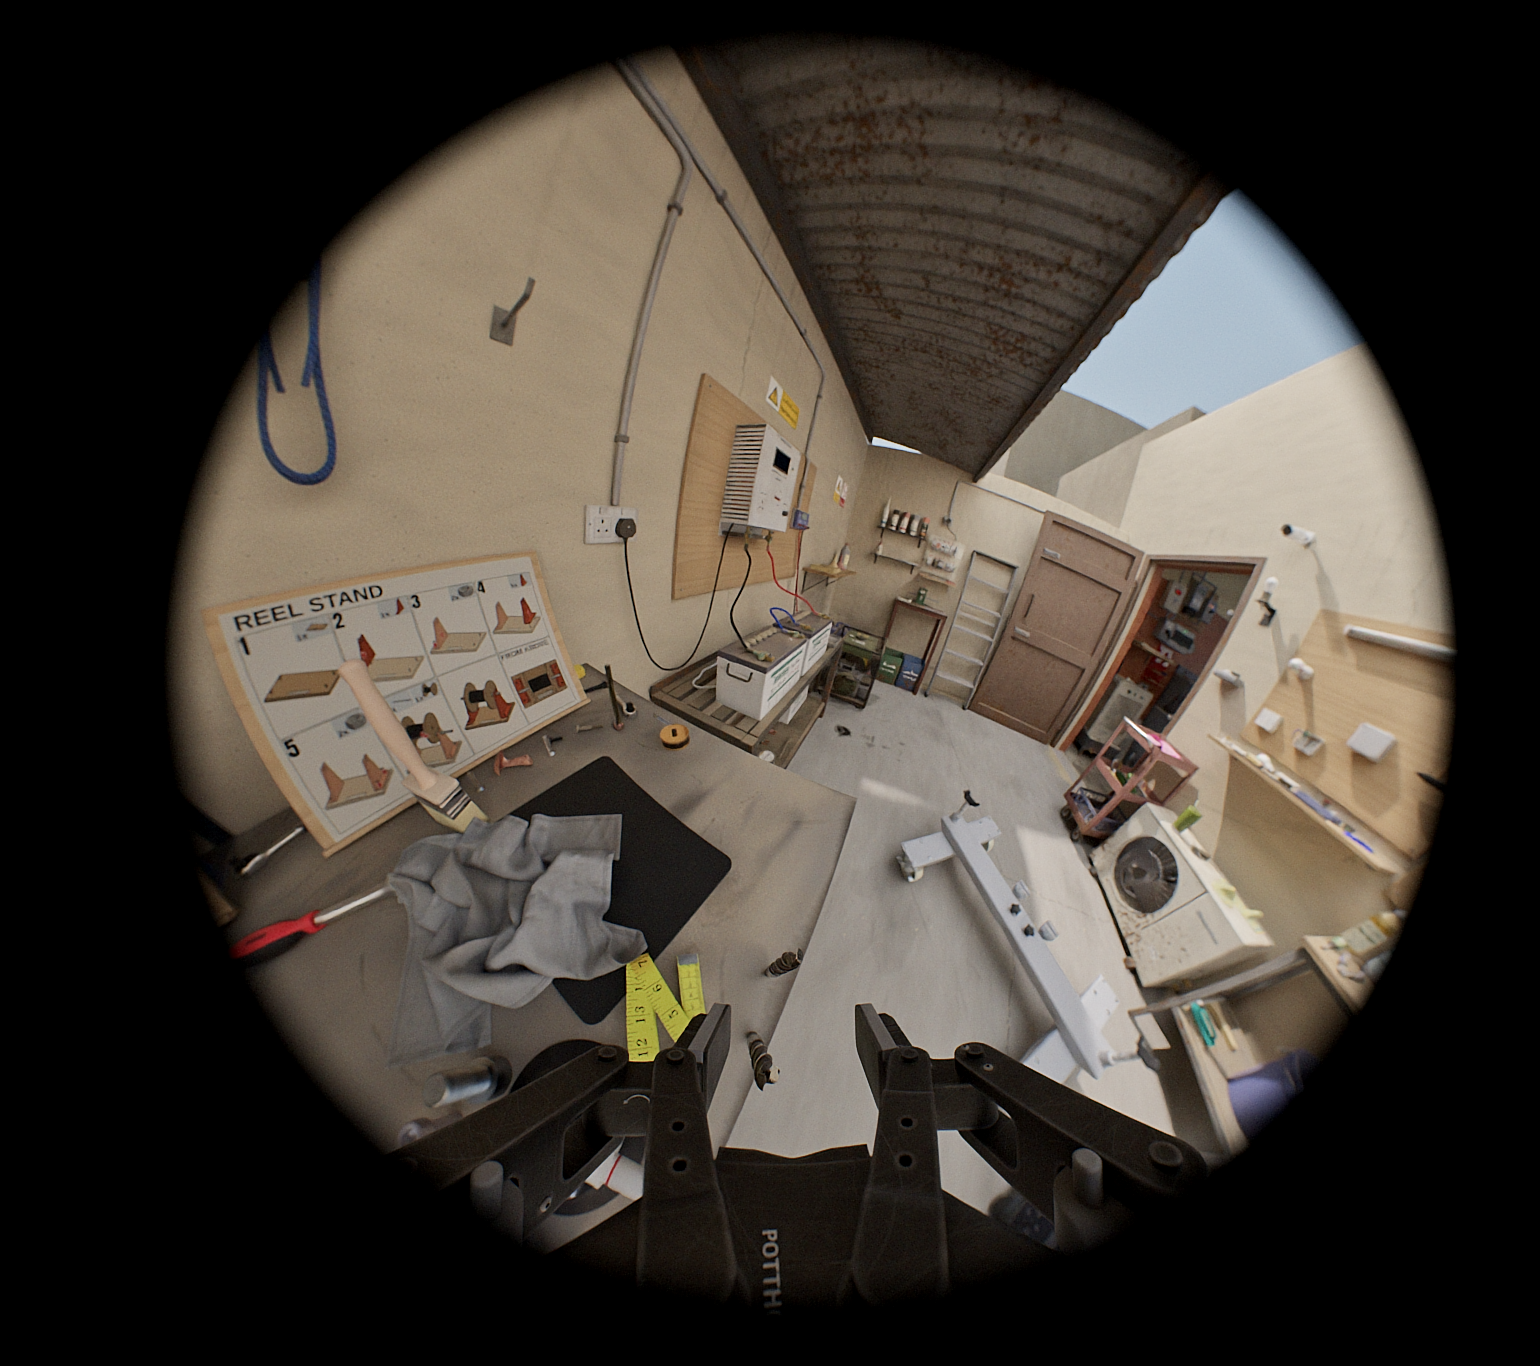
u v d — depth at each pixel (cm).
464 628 23.9
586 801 27.4
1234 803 45.2
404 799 13.7
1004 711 238.6
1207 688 73.9
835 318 72.3
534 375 20.2
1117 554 142.9
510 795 23.3
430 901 8.7
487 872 14.6
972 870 85.5
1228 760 54.0
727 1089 8.0
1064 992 38.6
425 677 18.6
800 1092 29.2
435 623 20.0
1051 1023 38.4
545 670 36.2
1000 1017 44.5
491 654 27.7
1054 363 48.9
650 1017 10.8
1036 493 175.1
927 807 137.5
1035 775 174.9
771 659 77.2
